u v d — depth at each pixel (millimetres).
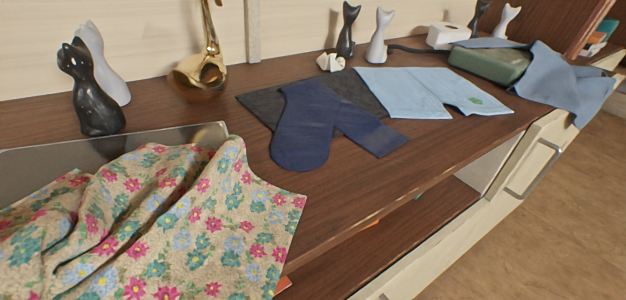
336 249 489
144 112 429
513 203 914
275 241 277
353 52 661
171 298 214
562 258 992
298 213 306
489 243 1011
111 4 431
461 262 941
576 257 1001
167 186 262
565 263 978
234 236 262
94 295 196
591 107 621
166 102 456
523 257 979
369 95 532
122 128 386
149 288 211
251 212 294
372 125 453
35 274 173
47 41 413
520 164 588
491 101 564
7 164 314
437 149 427
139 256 212
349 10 612
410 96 539
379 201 336
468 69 669
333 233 295
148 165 301
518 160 561
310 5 625
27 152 330
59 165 319
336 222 307
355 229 312
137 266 211
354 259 478
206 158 322
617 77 754
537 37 913
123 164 290
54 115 403
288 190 336
